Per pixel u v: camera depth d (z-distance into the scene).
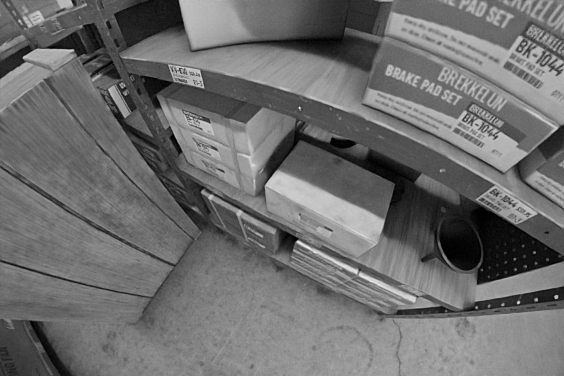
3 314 0.223
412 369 0.611
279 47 0.251
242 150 0.367
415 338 0.683
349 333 0.720
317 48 0.253
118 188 0.450
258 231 0.657
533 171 0.121
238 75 0.205
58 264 0.339
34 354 0.472
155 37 0.314
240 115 0.320
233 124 0.321
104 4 0.216
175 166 0.547
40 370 0.438
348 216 0.364
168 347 0.673
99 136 0.351
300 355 0.680
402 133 0.160
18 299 0.253
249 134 0.331
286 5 0.221
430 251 0.423
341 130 0.194
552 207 0.118
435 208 0.486
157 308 0.758
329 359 0.667
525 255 0.267
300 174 0.413
